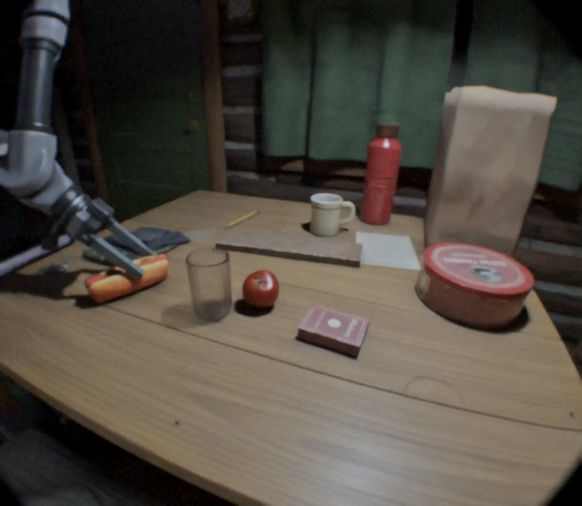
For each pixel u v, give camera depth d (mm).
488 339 460
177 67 1615
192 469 287
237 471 288
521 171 555
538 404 346
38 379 372
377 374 402
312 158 1404
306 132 1458
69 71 1895
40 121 458
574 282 1353
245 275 631
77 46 1741
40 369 388
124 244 679
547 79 1018
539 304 542
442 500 258
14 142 437
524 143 537
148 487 908
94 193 2260
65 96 1990
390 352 438
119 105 1847
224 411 350
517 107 518
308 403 362
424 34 1094
